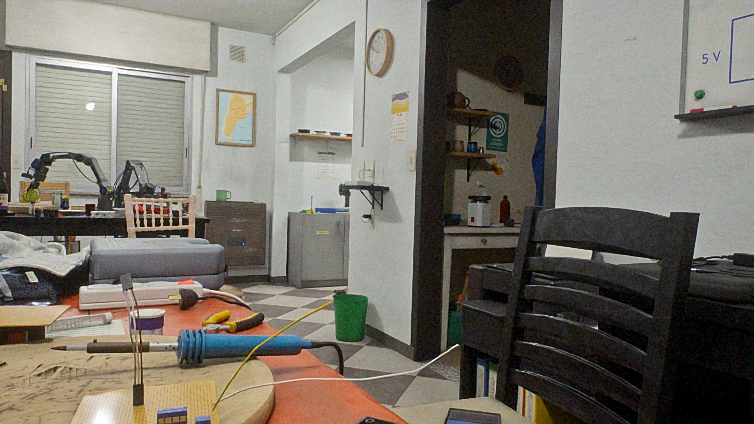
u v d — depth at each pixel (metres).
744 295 0.998
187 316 0.819
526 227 1.280
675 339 0.894
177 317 0.810
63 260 0.993
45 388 0.454
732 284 1.006
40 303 0.880
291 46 5.146
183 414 0.384
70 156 3.578
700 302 1.042
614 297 1.214
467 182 4.003
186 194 5.341
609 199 1.927
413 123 3.134
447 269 3.263
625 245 1.012
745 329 0.969
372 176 3.592
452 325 3.409
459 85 3.937
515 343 1.255
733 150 1.554
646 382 0.910
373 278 3.558
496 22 4.071
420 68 3.067
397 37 3.316
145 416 0.395
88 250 1.004
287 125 5.623
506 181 4.173
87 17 4.768
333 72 5.998
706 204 1.620
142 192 3.899
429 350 3.110
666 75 1.740
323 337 3.538
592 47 2.003
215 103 5.426
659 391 0.886
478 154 3.789
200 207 5.392
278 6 4.781
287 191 5.650
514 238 3.504
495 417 1.135
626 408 1.255
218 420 0.391
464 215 4.001
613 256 1.909
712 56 1.598
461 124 3.958
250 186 5.620
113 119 5.022
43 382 0.468
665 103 1.742
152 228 2.482
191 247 1.014
